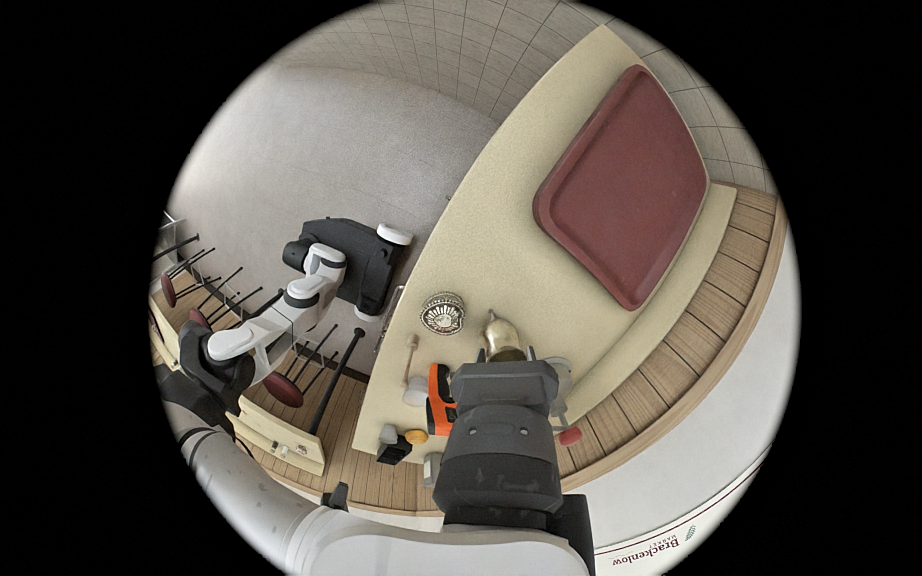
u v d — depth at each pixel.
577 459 0.365
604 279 0.271
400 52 0.299
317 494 0.572
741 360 0.126
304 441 0.554
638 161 0.185
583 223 0.240
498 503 0.067
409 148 0.795
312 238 0.792
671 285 0.315
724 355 0.160
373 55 0.302
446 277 0.283
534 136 0.189
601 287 0.325
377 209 0.947
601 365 0.430
